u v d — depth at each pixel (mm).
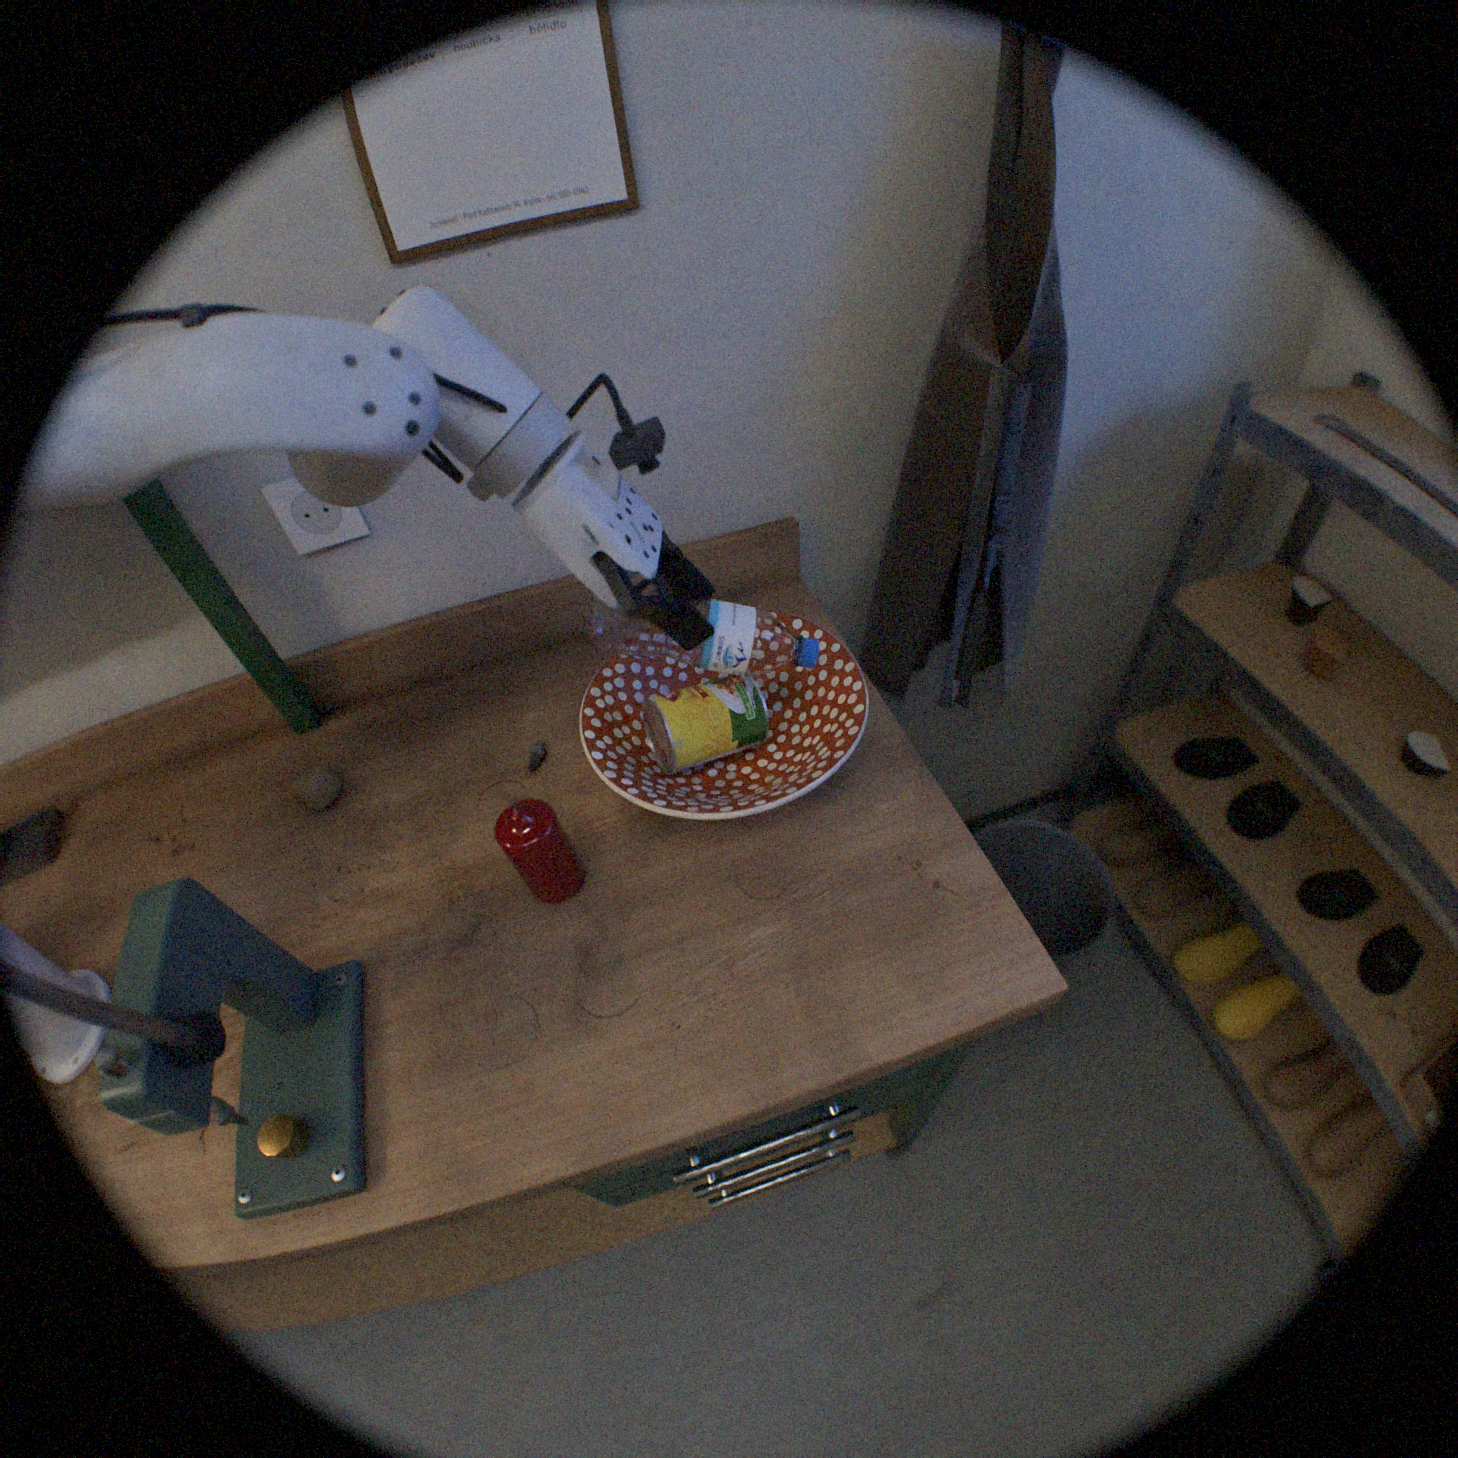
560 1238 1040
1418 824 735
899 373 774
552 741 758
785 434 789
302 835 703
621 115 510
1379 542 916
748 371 722
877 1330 1055
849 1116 569
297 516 666
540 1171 479
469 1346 1072
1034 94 516
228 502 637
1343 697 875
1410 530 632
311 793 693
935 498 791
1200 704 1305
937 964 556
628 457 462
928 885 603
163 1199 466
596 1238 1037
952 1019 526
